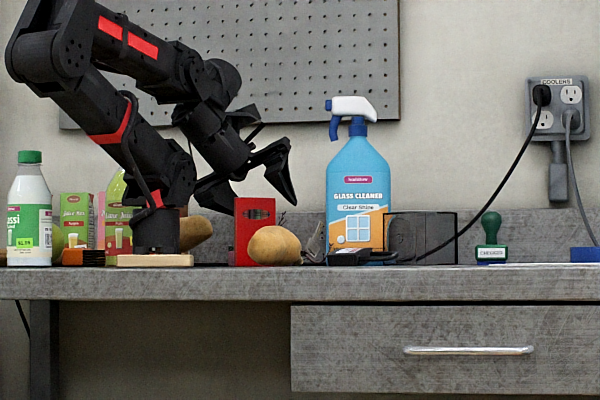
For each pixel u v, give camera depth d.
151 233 1.716
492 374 1.557
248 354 2.293
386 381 1.584
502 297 1.547
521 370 1.550
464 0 2.243
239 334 2.298
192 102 1.822
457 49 2.242
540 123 2.164
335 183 2.070
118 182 1.863
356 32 2.254
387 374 1.584
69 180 2.379
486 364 1.559
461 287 1.558
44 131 2.394
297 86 2.271
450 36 2.245
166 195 1.750
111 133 1.649
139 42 1.688
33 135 2.399
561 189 2.163
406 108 2.256
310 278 1.597
